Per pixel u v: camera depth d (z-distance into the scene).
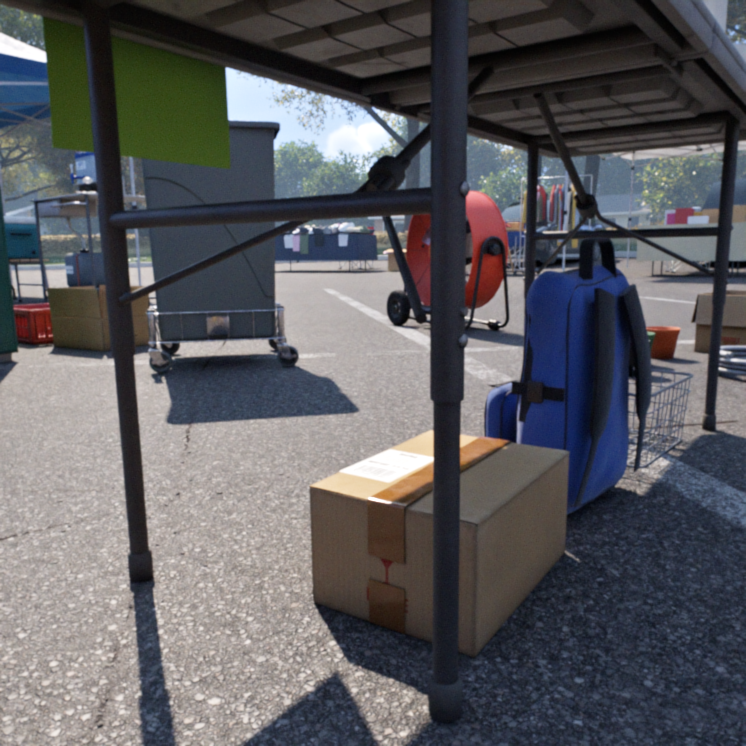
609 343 1.002
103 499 1.181
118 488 1.236
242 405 1.909
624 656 0.708
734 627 0.760
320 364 2.607
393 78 1.136
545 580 0.873
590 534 1.014
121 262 0.810
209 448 1.486
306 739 0.591
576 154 1.963
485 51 0.947
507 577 0.764
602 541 0.989
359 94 1.183
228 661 0.706
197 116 0.979
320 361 2.680
